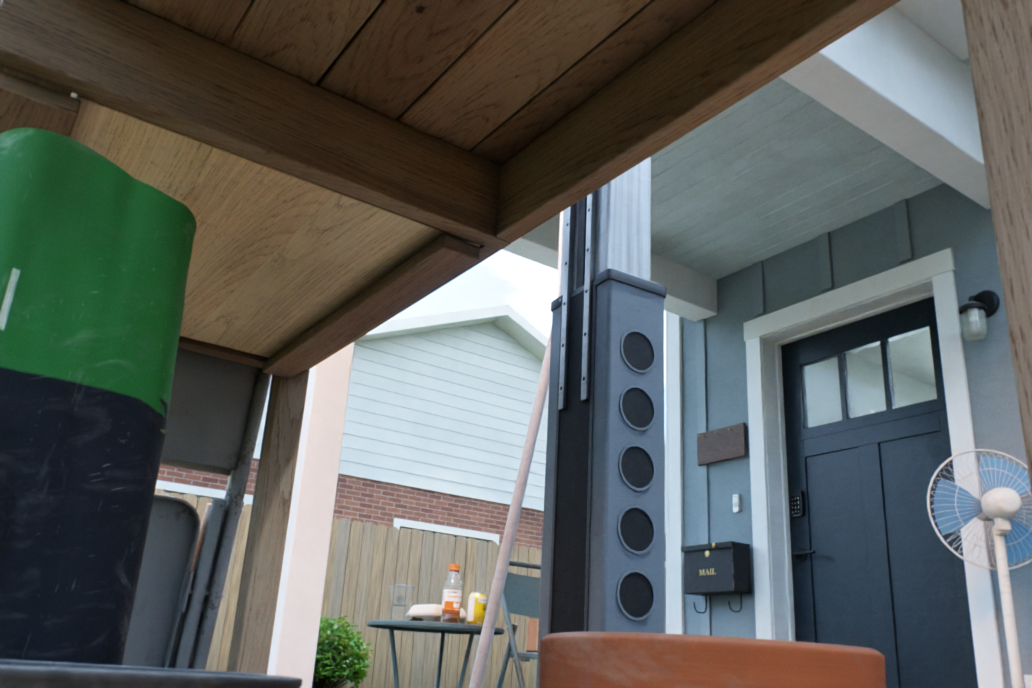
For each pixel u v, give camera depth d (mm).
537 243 4036
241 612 1221
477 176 909
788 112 3340
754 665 330
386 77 805
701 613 4277
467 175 902
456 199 885
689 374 4759
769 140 3517
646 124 731
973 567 3247
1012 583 3138
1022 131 438
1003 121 447
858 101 2944
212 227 923
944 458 3598
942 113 3147
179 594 1329
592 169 782
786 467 4235
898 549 3680
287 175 817
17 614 367
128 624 404
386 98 835
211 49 764
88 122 752
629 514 1022
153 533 1311
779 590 4006
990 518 3033
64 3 697
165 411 439
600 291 1115
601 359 1079
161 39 739
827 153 3581
